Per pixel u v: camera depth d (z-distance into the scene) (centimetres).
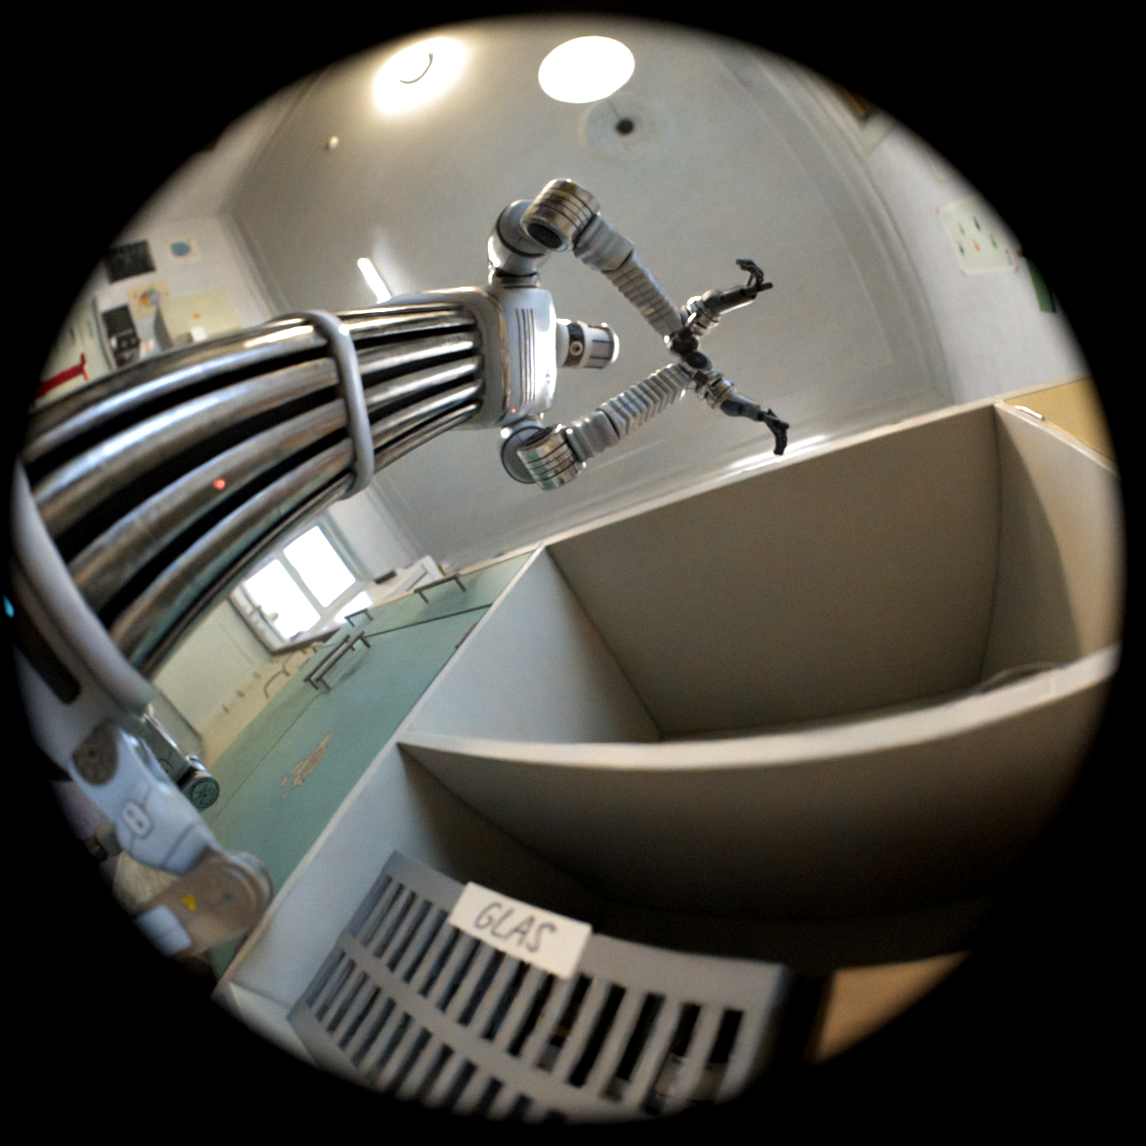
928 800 15.2
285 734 58.2
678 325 59.5
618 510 260.6
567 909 50.3
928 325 123.3
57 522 9.1
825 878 26.2
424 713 43.0
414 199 179.1
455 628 58.9
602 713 72.8
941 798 14.7
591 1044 27.4
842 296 142.0
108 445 12.2
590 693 71.2
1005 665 37.5
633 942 49.0
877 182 87.0
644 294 53.2
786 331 166.8
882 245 113.3
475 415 68.6
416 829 37.0
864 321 144.1
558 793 29.6
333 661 67.9
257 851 30.1
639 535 62.6
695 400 210.0
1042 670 25.9
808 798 18.7
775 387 187.2
